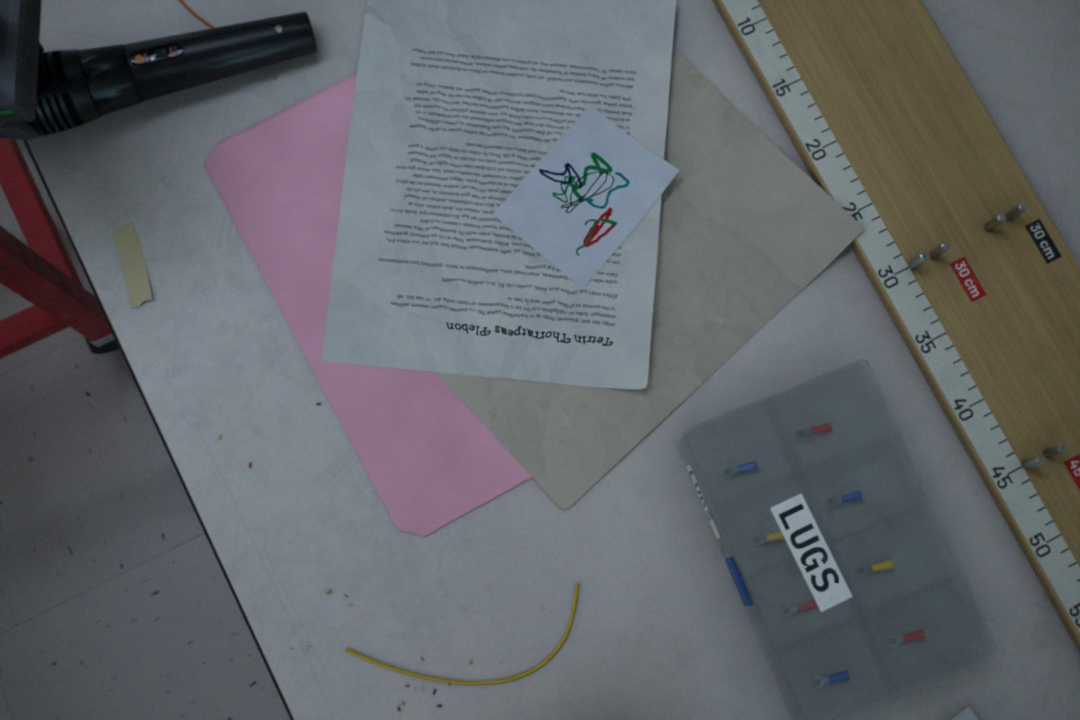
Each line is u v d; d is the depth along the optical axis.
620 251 0.847
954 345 0.835
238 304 0.832
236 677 1.573
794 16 0.873
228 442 0.816
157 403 0.818
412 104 0.860
